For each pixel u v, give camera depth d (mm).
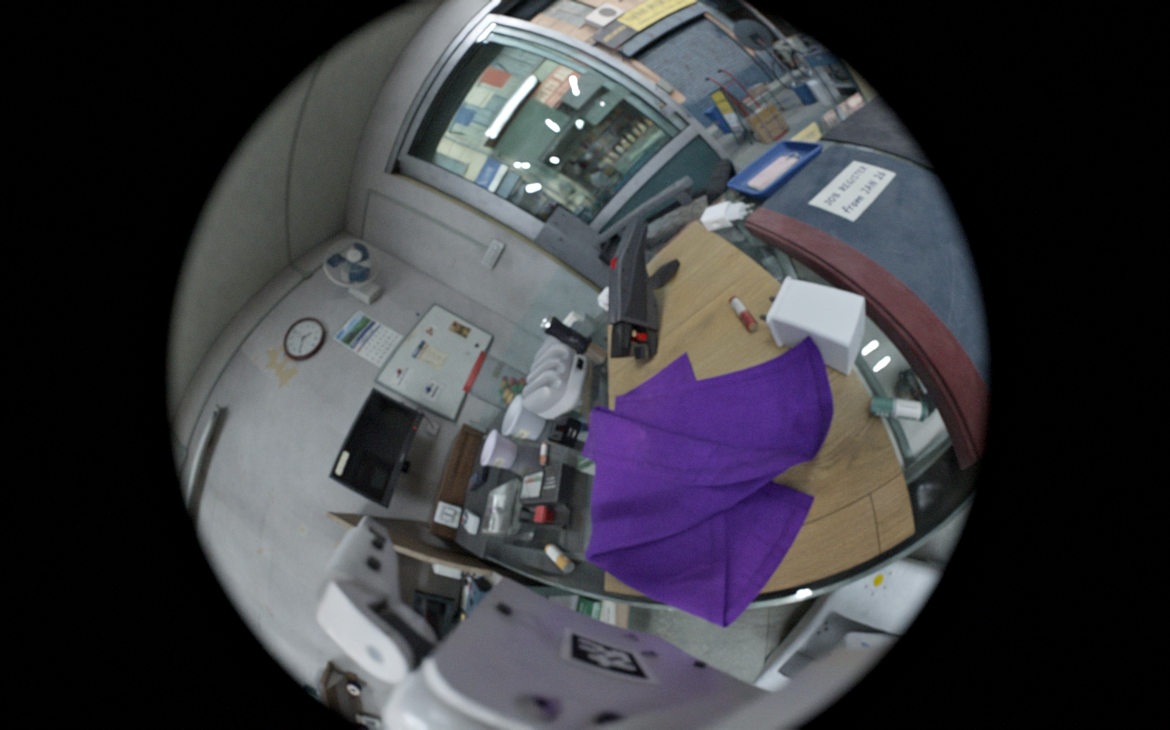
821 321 82
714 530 116
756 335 156
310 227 677
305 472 502
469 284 1602
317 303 808
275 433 433
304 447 544
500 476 539
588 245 1027
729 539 105
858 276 67
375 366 992
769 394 129
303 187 386
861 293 67
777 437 112
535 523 280
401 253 1352
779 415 116
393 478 680
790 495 88
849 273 74
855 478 56
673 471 161
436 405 1140
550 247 1027
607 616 582
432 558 479
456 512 688
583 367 365
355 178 770
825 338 80
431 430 1054
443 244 1338
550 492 260
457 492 760
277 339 548
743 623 399
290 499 381
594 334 490
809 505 74
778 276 588
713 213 230
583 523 602
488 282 1590
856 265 68
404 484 840
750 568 83
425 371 1184
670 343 247
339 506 563
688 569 111
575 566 210
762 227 157
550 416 375
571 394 336
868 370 173
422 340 1255
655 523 147
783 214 134
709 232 262
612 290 244
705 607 81
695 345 213
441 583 679
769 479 99
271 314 522
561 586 206
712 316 208
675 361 224
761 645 270
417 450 967
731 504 112
